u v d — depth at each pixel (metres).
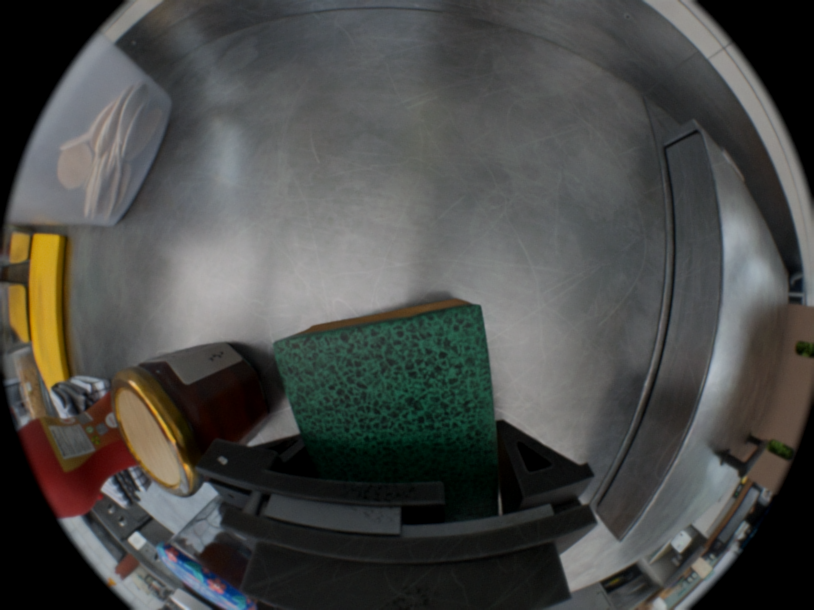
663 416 0.114
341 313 0.131
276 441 0.091
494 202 0.128
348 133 0.125
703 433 0.084
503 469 0.094
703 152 0.079
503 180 0.127
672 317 0.127
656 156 0.124
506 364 0.132
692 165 0.095
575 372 0.133
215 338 0.131
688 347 0.106
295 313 0.131
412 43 0.120
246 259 0.129
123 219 0.126
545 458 0.082
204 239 0.128
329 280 0.130
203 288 0.130
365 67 0.122
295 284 0.130
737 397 0.084
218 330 0.131
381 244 0.129
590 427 0.135
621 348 0.132
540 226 0.128
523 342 0.132
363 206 0.128
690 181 0.101
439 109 0.124
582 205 0.127
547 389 0.133
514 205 0.128
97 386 0.116
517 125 0.125
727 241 0.077
